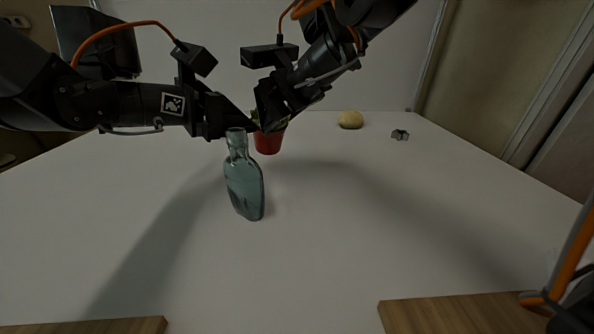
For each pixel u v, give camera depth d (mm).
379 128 783
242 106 930
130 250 309
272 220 368
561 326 126
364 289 268
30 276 272
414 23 812
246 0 737
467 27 1413
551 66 969
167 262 294
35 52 165
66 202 395
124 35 252
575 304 118
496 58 1222
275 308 247
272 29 788
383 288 270
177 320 234
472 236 347
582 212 105
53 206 384
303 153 592
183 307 245
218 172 497
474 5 1358
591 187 1226
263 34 794
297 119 851
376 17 219
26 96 162
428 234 349
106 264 289
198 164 526
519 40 1100
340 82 907
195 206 394
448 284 276
